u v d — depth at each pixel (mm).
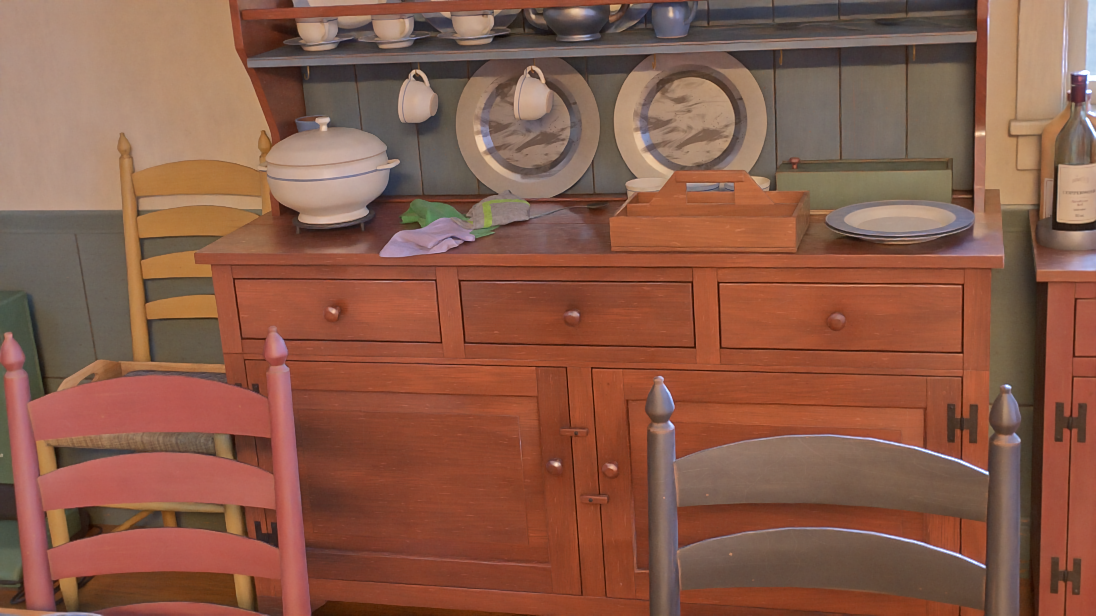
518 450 2950
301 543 1959
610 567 2972
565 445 2918
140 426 2001
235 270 2995
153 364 3522
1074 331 2645
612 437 2885
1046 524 2757
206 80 3413
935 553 1598
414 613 3285
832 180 2893
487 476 2986
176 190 3490
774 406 2788
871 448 1606
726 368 2782
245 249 2978
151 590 3482
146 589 3489
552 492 2957
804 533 1644
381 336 2953
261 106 3187
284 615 1974
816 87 3039
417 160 3318
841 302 2686
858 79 3012
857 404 2735
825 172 2892
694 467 1647
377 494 3067
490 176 3237
